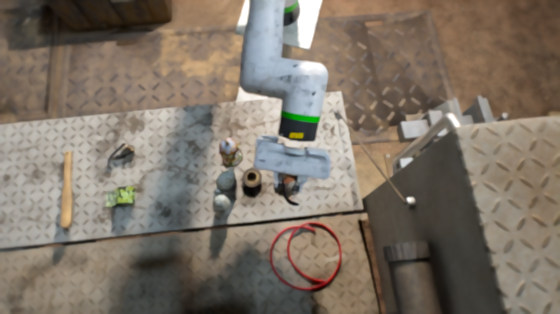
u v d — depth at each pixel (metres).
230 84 2.212
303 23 1.382
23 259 1.073
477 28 2.361
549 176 0.545
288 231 1.105
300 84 0.845
